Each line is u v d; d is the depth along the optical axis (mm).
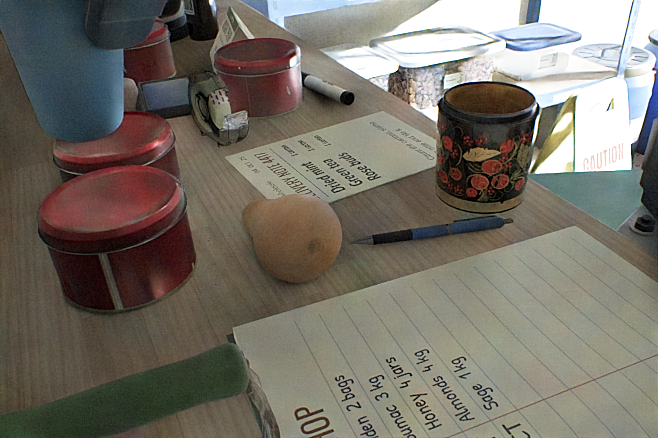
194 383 216
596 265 446
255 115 731
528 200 552
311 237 433
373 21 1955
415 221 531
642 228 562
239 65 699
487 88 551
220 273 481
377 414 341
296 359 380
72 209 441
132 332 428
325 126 708
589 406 336
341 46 1777
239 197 579
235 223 541
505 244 496
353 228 526
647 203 591
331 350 385
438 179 552
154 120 572
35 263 503
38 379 394
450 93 539
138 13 311
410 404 346
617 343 377
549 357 371
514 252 465
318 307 422
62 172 531
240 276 476
